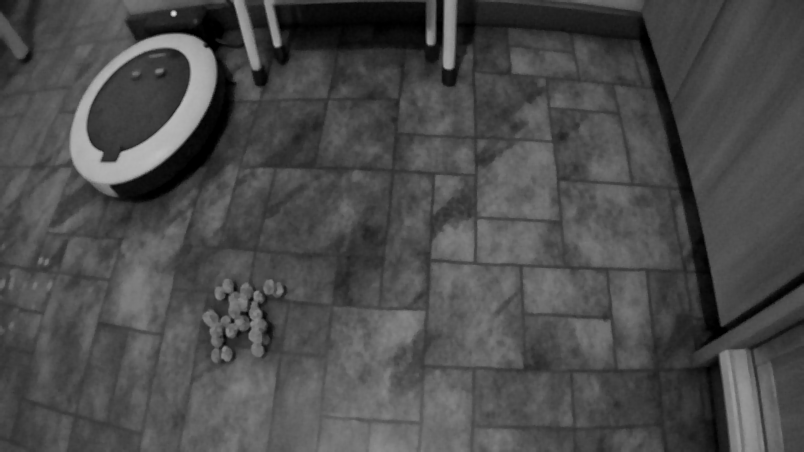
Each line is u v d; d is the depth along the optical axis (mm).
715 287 539
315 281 658
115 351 618
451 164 736
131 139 686
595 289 632
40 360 611
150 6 878
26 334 631
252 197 727
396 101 800
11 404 577
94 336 629
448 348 608
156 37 802
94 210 735
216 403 583
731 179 509
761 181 446
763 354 460
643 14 776
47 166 791
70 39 979
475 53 846
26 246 709
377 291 648
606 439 541
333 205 712
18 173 791
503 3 830
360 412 575
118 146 677
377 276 658
